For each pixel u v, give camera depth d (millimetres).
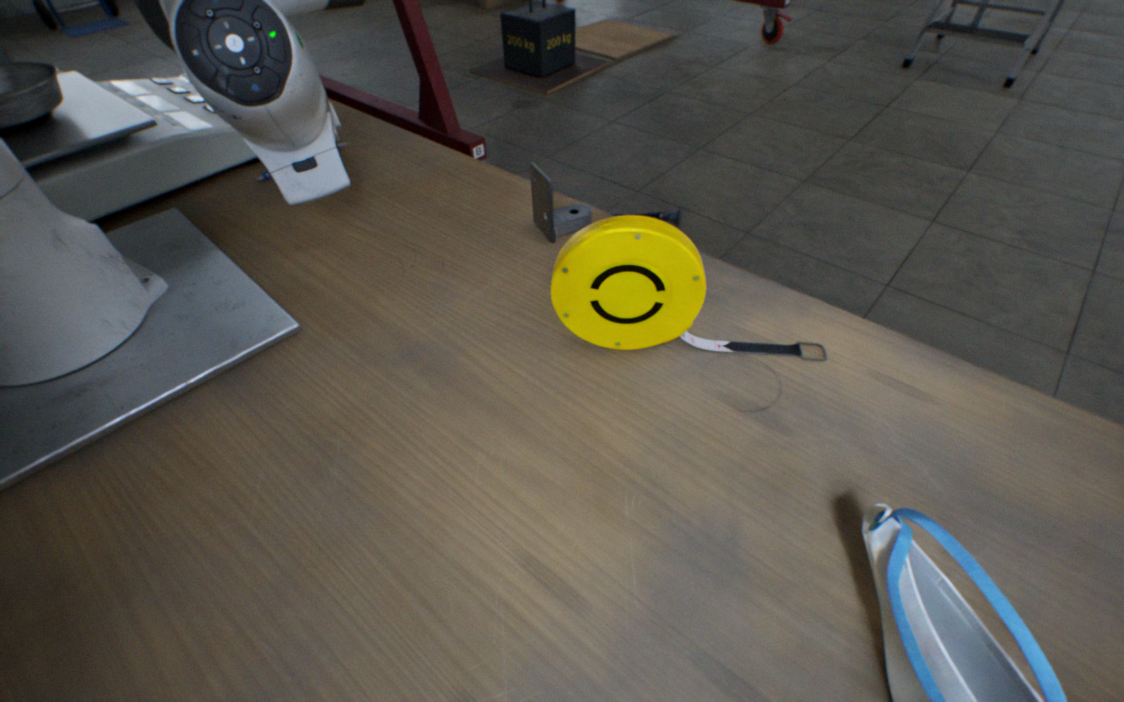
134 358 491
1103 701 299
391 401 461
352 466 416
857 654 318
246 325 518
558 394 462
